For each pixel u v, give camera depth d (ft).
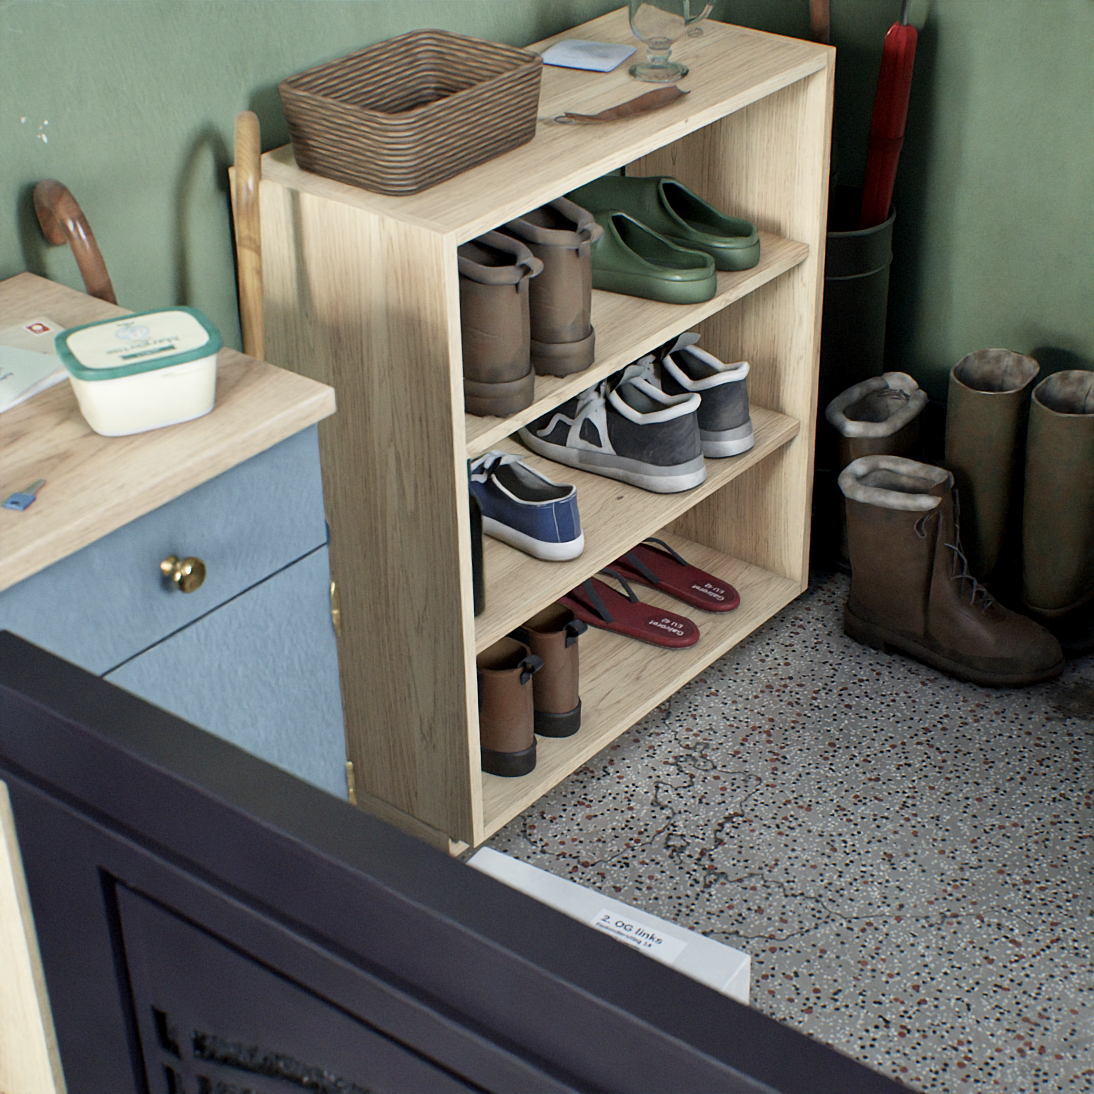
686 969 7.126
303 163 7.105
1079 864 8.002
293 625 6.154
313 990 4.544
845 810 8.307
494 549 8.125
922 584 8.964
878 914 7.783
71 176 6.699
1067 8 9.082
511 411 7.301
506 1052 4.052
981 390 9.285
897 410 9.389
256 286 6.843
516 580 7.930
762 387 9.042
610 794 8.422
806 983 7.479
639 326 7.924
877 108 9.401
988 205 9.750
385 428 7.230
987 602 9.118
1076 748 8.622
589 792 8.436
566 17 8.422
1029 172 9.539
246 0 7.045
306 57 7.351
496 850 8.139
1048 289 9.735
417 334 6.919
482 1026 4.111
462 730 7.682
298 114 6.992
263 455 5.814
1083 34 9.086
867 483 9.138
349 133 6.876
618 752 8.658
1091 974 7.490
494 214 6.810
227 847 4.440
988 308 9.989
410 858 4.117
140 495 5.432
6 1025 6.102
